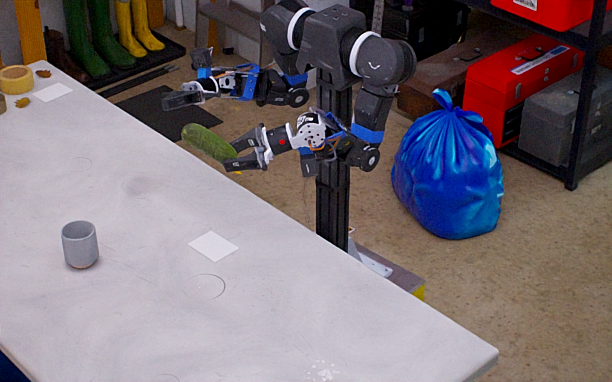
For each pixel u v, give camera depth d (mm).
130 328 2239
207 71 2482
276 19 2443
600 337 3310
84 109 3026
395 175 3906
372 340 2208
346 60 2343
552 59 4096
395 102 4575
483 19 5291
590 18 3786
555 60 4110
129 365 2144
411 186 3765
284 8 2452
